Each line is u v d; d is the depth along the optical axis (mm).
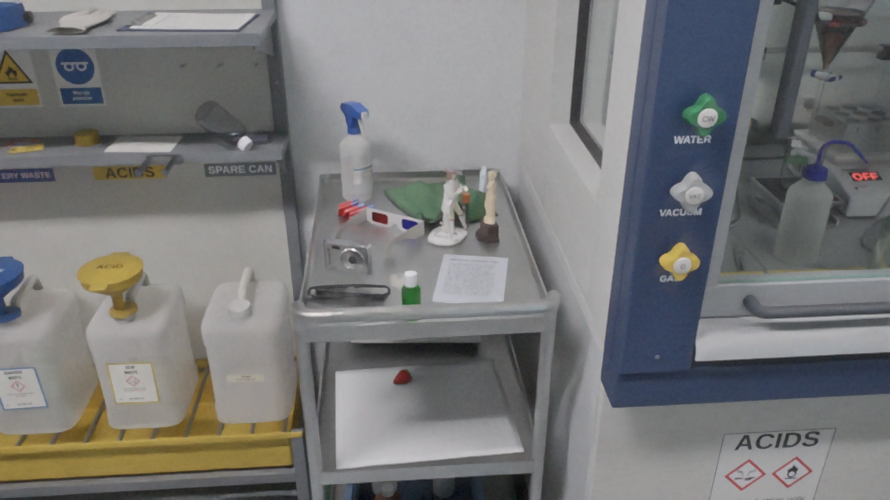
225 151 1646
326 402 1589
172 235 1890
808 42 915
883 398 1252
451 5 1696
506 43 1745
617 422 1231
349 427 1520
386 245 1468
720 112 891
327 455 1451
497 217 1644
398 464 1430
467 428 1517
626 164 1032
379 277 1416
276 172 1832
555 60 1458
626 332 1071
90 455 1840
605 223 1143
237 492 2056
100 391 2066
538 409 1352
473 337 1746
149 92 1719
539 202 1643
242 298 1782
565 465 1480
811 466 1313
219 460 1879
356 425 1525
